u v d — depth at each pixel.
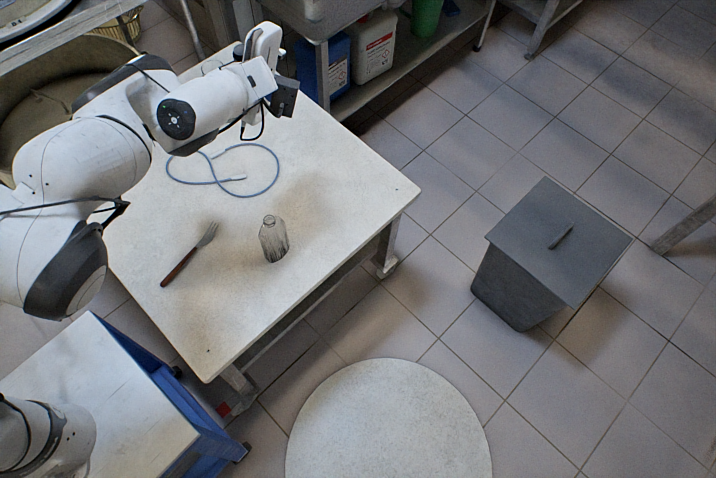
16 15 1.131
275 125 1.378
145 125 0.840
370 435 1.550
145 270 1.152
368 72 1.947
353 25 1.778
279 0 1.452
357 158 1.330
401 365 1.661
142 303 1.112
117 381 1.005
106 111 0.639
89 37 1.808
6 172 1.503
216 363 1.051
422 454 1.528
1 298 0.519
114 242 1.185
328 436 1.545
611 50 2.471
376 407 1.592
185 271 1.154
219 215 1.230
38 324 1.705
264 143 1.345
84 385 0.999
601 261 1.400
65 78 1.928
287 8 1.447
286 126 1.377
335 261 1.177
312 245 1.197
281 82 0.884
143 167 0.652
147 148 0.660
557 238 1.390
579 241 1.429
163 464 0.933
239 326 1.093
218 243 1.192
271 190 1.271
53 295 0.511
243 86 0.840
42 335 1.686
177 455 0.941
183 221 1.219
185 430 0.963
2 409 0.753
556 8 2.312
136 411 0.978
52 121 1.821
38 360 1.021
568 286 1.359
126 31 2.036
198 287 1.135
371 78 1.989
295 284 1.145
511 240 1.425
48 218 0.531
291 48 1.969
